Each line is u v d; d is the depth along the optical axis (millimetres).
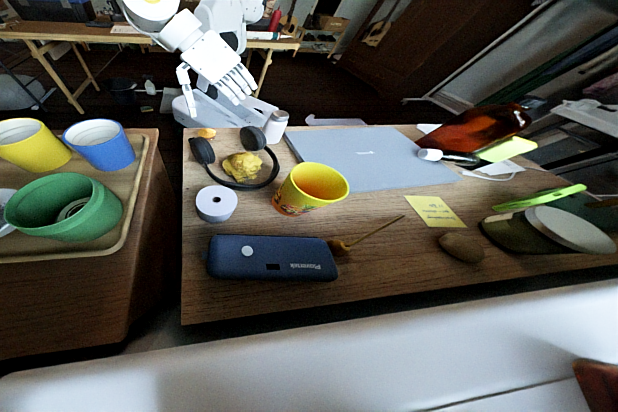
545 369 116
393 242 330
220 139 499
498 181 454
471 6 1482
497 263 316
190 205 356
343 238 330
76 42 2876
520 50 1639
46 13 1203
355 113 1939
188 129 521
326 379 107
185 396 100
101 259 252
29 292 223
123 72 2285
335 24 2765
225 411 97
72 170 345
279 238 266
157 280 420
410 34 1903
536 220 295
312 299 265
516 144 395
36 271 238
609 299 145
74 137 311
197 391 101
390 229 347
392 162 448
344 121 1810
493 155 427
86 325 206
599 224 367
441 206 390
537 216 297
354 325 128
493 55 1786
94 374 104
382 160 451
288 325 271
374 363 113
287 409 99
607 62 1090
